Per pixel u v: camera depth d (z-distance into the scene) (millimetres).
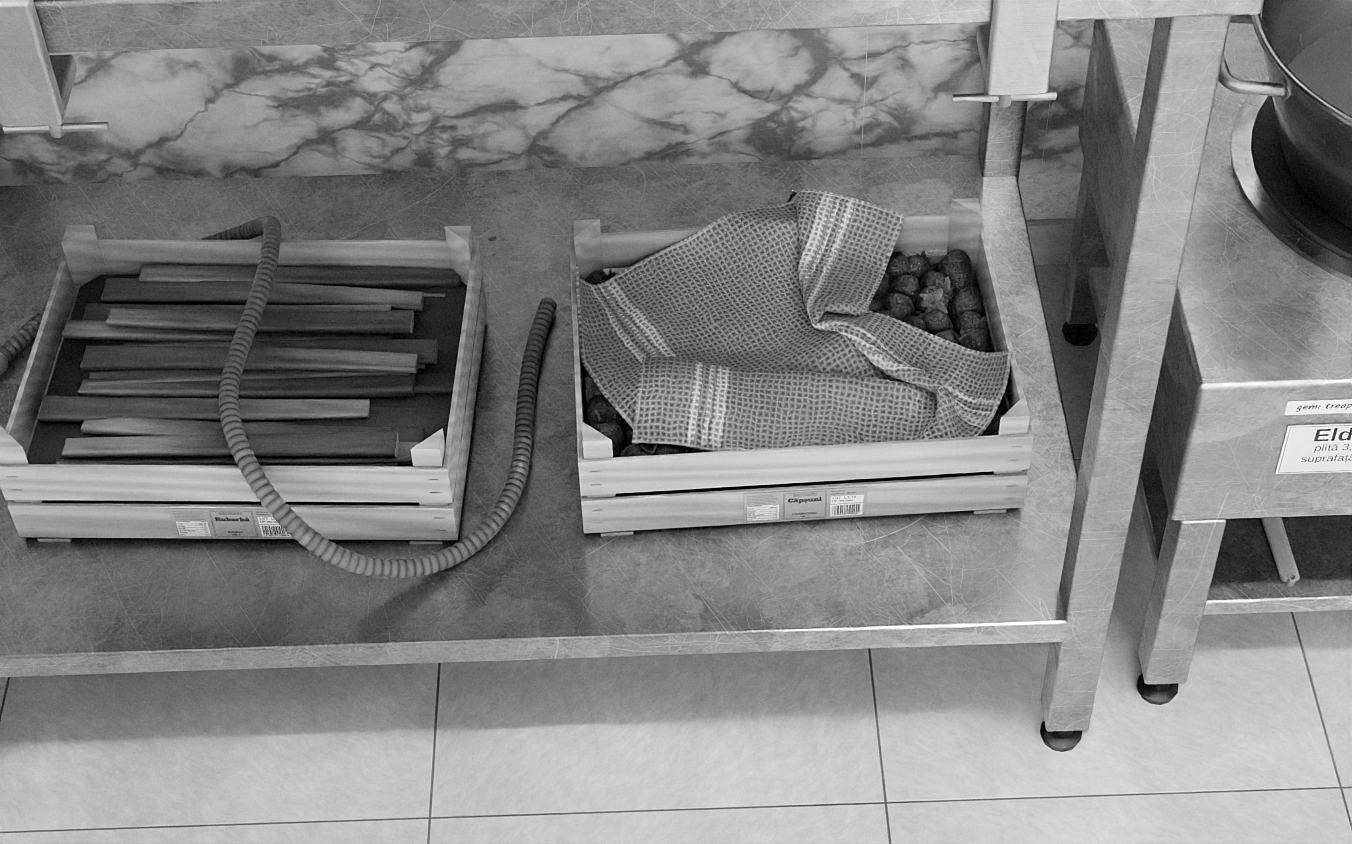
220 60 2262
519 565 1949
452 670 2119
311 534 1879
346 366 2000
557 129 2341
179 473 1903
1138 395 1687
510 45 2258
